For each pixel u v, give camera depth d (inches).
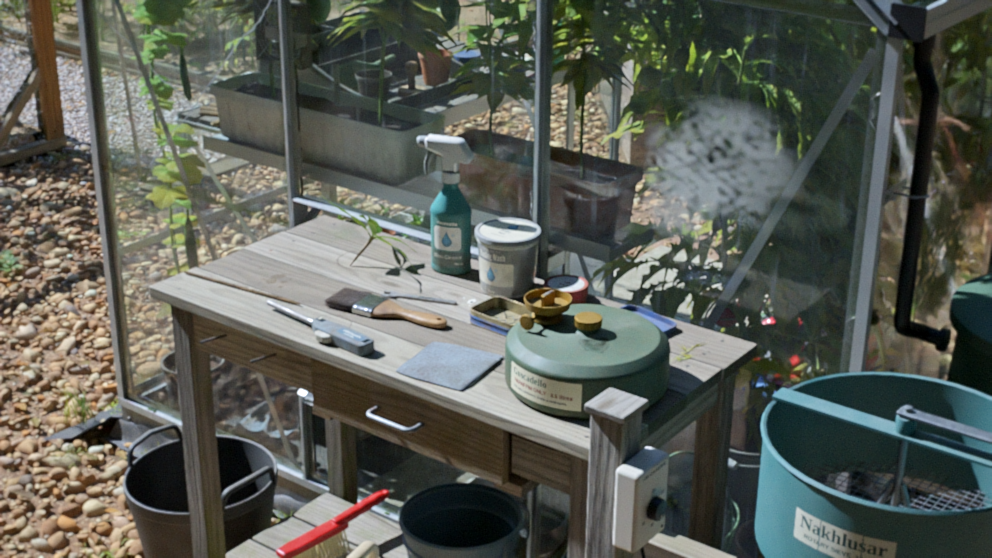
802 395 82.08
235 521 117.62
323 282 101.72
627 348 84.81
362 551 107.32
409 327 95.10
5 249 192.10
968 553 72.85
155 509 125.70
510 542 100.72
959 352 91.58
